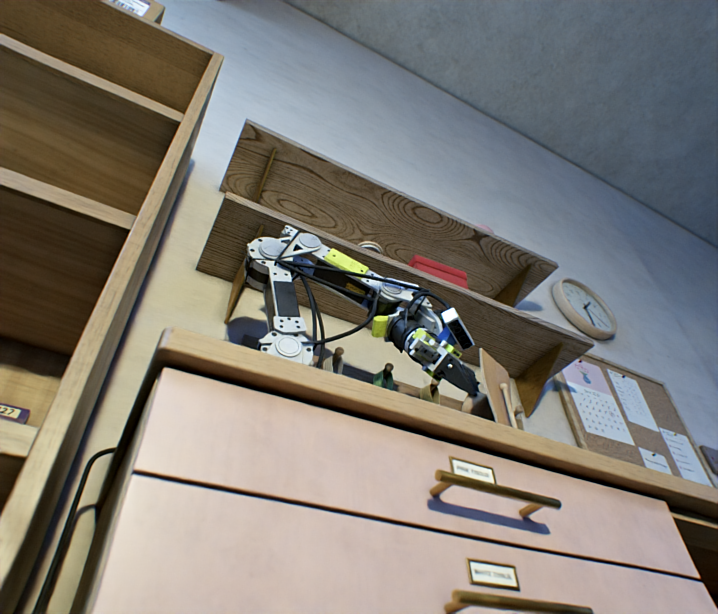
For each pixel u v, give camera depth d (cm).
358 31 274.8
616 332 201.4
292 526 45.8
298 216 142.6
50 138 88.5
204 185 135.1
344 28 273.6
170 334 49.9
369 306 98.3
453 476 52.8
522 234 218.9
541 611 47.8
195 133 101.9
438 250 152.7
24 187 61.5
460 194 214.4
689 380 206.8
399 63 287.4
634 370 188.0
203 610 38.3
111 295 57.6
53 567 58.1
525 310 177.1
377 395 58.0
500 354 138.6
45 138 88.5
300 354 77.7
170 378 49.2
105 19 101.8
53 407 46.9
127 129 87.8
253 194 137.2
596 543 63.1
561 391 152.7
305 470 49.9
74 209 63.1
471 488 53.7
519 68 290.6
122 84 111.4
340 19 270.3
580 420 148.2
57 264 70.5
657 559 66.7
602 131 319.6
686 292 279.5
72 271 71.5
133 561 38.1
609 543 64.2
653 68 291.2
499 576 53.0
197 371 51.5
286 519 45.9
